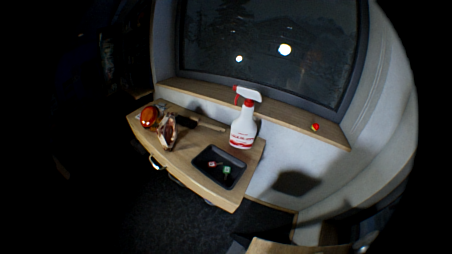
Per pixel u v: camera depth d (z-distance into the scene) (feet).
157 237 1.495
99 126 4.314
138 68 2.458
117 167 2.863
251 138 1.345
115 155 3.266
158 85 2.228
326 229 1.028
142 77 2.545
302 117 1.508
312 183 1.663
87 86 4.216
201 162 1.215
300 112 1.642
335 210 1.131
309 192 1.823
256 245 0.497
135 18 1.482
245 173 1.172
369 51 0.565
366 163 0.879
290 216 2.508
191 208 2.629
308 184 1.724
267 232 2.133
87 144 2.787
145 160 3.652
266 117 1.421
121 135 4.356
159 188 2.900
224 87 2.160
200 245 1.680
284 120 1.371
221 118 1.887
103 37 1.797
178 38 2.124
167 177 3.337
